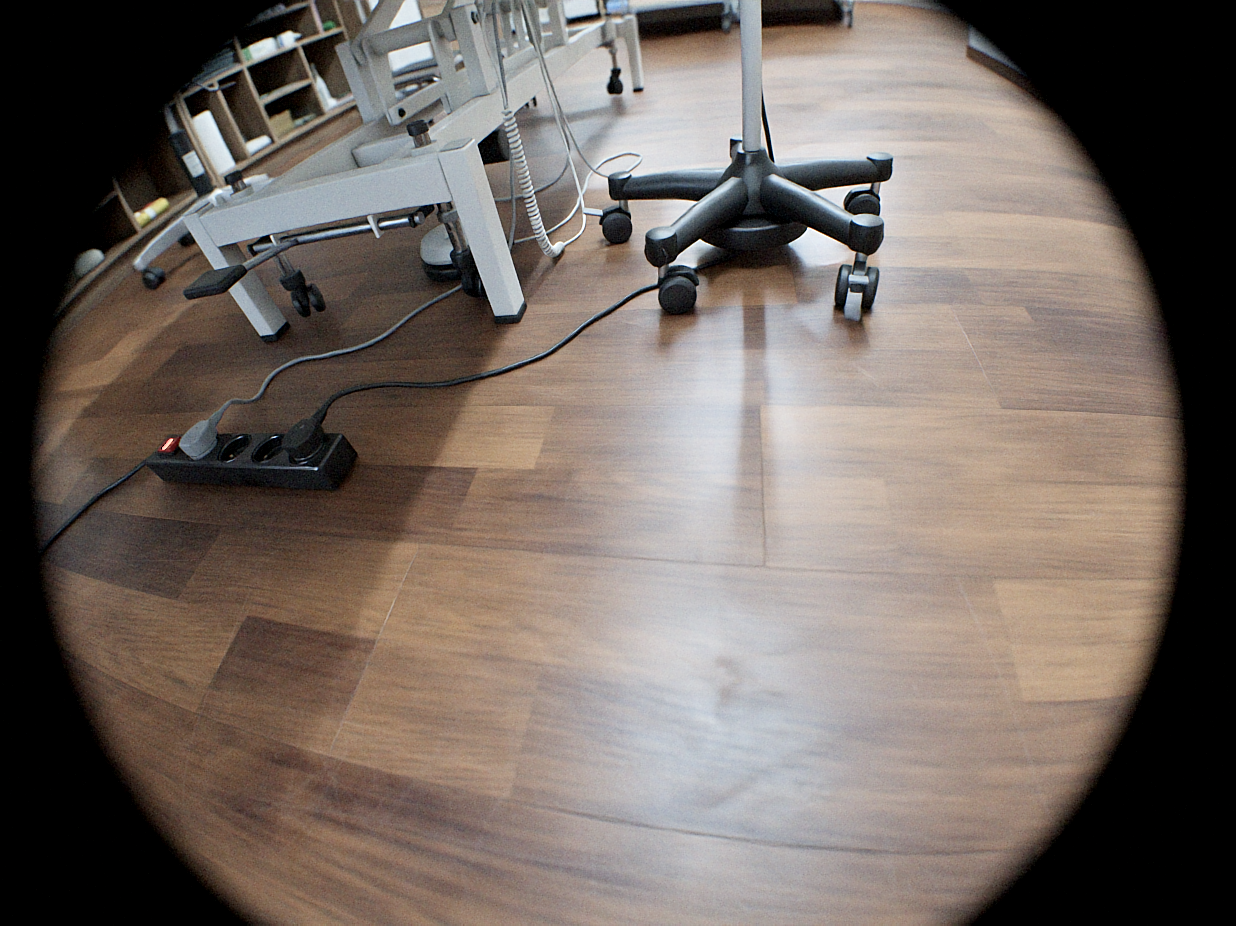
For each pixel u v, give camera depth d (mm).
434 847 302
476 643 395
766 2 2601
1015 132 993
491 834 304
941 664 327
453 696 369
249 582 471
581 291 732
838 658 343
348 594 445
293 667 403
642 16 2782
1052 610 333
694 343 607
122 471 643
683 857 281
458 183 560
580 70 2127
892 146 969
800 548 405
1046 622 329
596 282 743
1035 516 384
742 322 620
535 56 1145
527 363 630
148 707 392
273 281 996
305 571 470
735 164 655
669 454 495
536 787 320
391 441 576
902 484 428
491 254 626
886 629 350
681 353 598
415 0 2420
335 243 1073
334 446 526
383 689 380
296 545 494
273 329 791
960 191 792
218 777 346
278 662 408
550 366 622
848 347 558
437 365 665
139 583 494
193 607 461
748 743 318
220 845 310
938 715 306
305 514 521
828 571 388
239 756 356
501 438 549
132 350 933
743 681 345
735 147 787
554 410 566
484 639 396
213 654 422
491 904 277
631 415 540
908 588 367
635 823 297
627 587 407
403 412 609
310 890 289
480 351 670
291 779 341
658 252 593
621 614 392
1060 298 565
